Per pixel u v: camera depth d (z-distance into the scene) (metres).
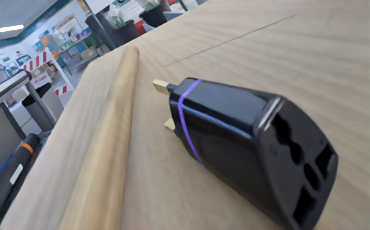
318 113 0.056
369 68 0.059
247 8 0.162
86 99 0.193
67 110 0.197
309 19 0.099
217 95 0.052
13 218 0.093
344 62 0.066
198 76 0.111
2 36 6.069
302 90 0.066
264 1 0.154
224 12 0.188
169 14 0.624
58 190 0.093
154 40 0.250
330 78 0.064
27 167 0.999
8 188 0.839
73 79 3.061
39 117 1.486
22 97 3.495
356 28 0.076
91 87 0.222
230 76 0.095
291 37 0.094
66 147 0.127
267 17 0.127
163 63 0.160
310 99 0.061
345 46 0.071
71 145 0.125
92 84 0.232
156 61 0.175
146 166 0.075
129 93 0.110
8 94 1.025
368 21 0.076
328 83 0.063
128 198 0.067
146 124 0.099
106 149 0.065
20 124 1.592
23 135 1.479
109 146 0.066
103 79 0.223
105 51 3.780
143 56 0.213
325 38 0.081
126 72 0.138
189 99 0.057
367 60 0.062
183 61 0.141
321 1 0.107
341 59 0.068
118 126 0.078
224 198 0.051
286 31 0.101
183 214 0.053
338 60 0.068
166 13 0.654
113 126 0.077
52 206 0.085
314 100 0.060
